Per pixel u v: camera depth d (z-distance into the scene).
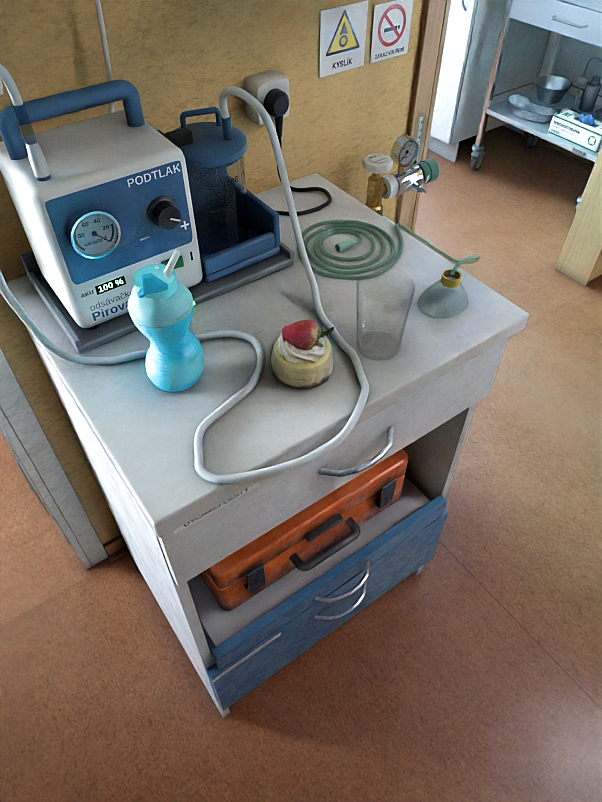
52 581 1.490
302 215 1.017
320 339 0.735
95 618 1.426
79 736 1.258
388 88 1.141
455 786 1.193
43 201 0.653
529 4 2.288
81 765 1.222
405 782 1.198
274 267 0.901
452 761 1.222
